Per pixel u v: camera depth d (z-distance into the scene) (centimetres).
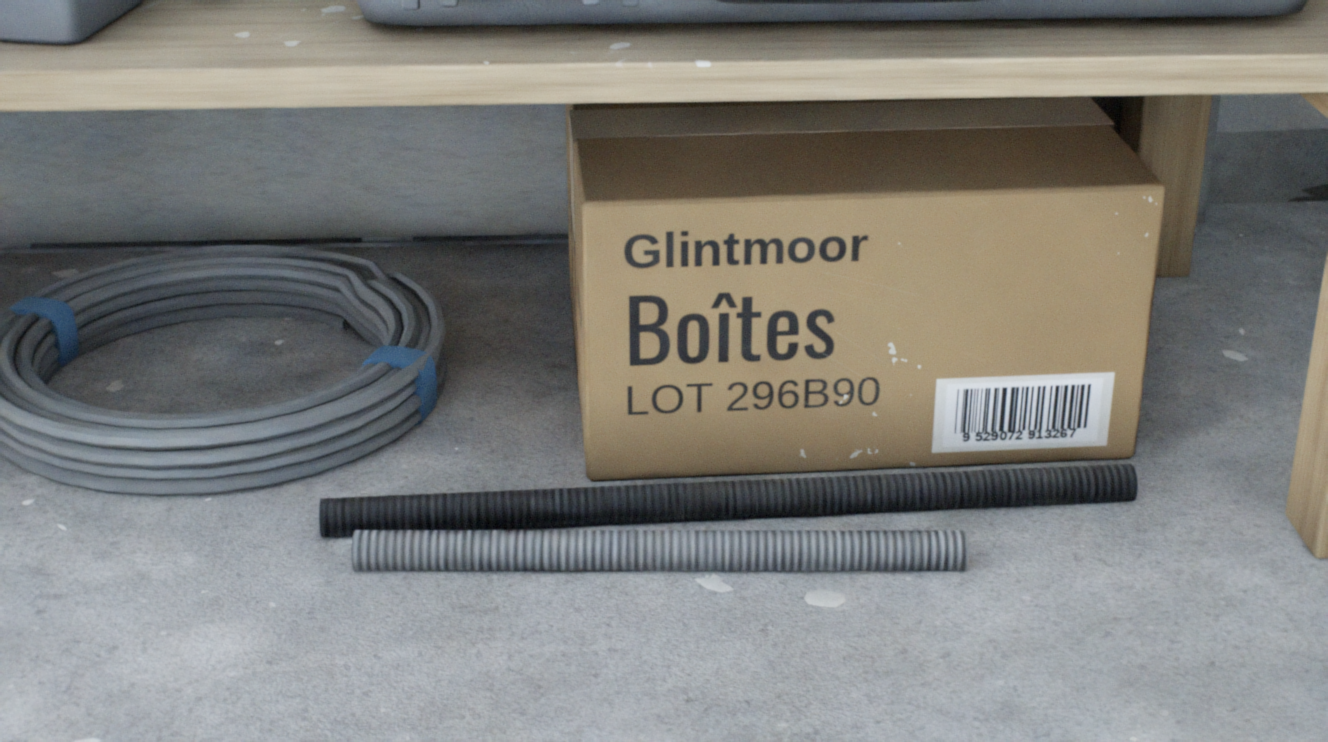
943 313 97.6
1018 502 97.4
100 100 79.9
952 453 101.2
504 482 100.1
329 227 127.8
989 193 95.1
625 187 95.0
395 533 91.7
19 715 81.4
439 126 125.2
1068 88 82.3
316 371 112.2
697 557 91.3
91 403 108.2
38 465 99.6
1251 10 85.7
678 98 81.4
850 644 86.6
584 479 100.5
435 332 108.2
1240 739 80.3
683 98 81.4
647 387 97.8
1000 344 98.7
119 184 125.6
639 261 94.7
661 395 98.1
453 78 80.4
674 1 83.7
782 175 96.7
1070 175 96.9
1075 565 92.9
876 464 101.1
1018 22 86.8
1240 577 91.9
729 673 84.5
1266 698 83.0
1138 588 91.0
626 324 96.2
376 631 87.4
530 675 84.3
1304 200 138.7
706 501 95.6
